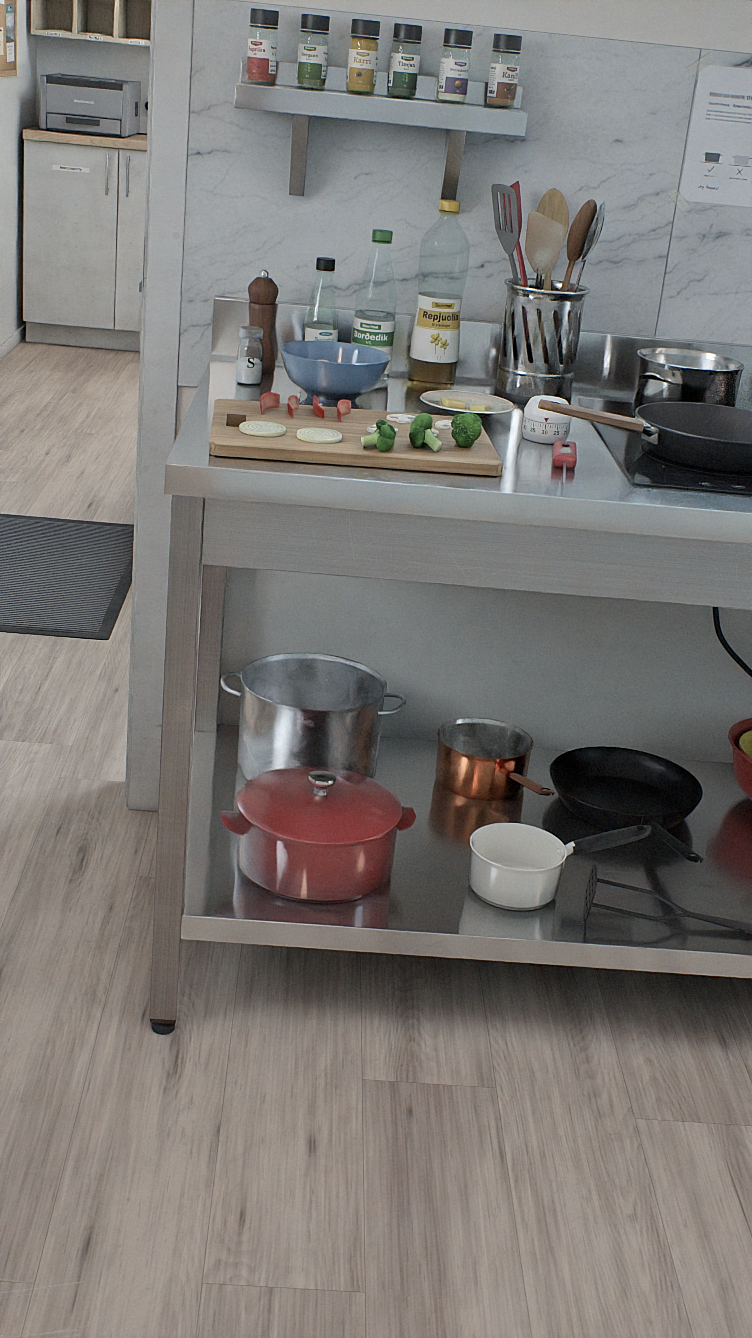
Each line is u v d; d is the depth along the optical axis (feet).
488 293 8.243
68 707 10.684
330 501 6.283
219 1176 6.457
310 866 7.171
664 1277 6.159
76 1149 6.528
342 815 7.290
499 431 7.304
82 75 22.117
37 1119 6.681
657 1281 6.135
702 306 8.294
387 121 7.526
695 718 9.265
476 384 8.298
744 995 8.118
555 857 7.598
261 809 7.315
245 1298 5.848
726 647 8.935
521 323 7.809
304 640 9.017
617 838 7.580
